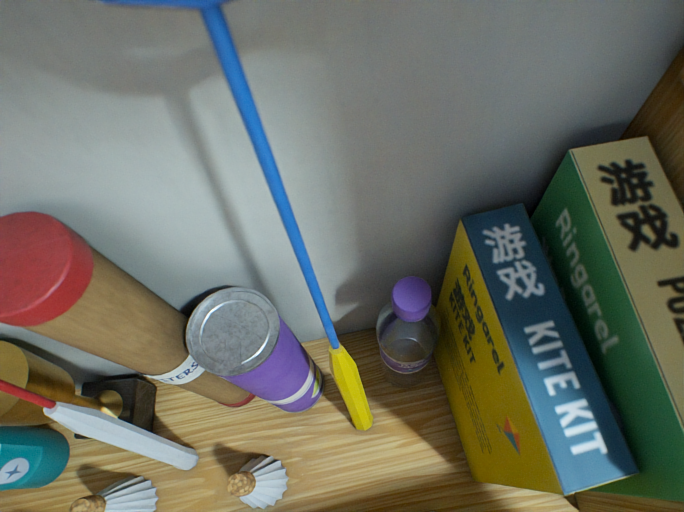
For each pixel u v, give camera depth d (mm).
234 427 492
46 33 150
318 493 469
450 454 480
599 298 238
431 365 513
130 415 453
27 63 158
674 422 196
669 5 192
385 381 507
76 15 146
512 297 256
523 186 305
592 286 243
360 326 515
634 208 228
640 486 233
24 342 367
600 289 235
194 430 491
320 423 492
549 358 244
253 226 281
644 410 217
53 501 469
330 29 170
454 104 220
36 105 173
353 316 478
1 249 210
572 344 247
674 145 235
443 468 475
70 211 233
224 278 337
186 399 503
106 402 446
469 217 274
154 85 176
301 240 199
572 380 240
